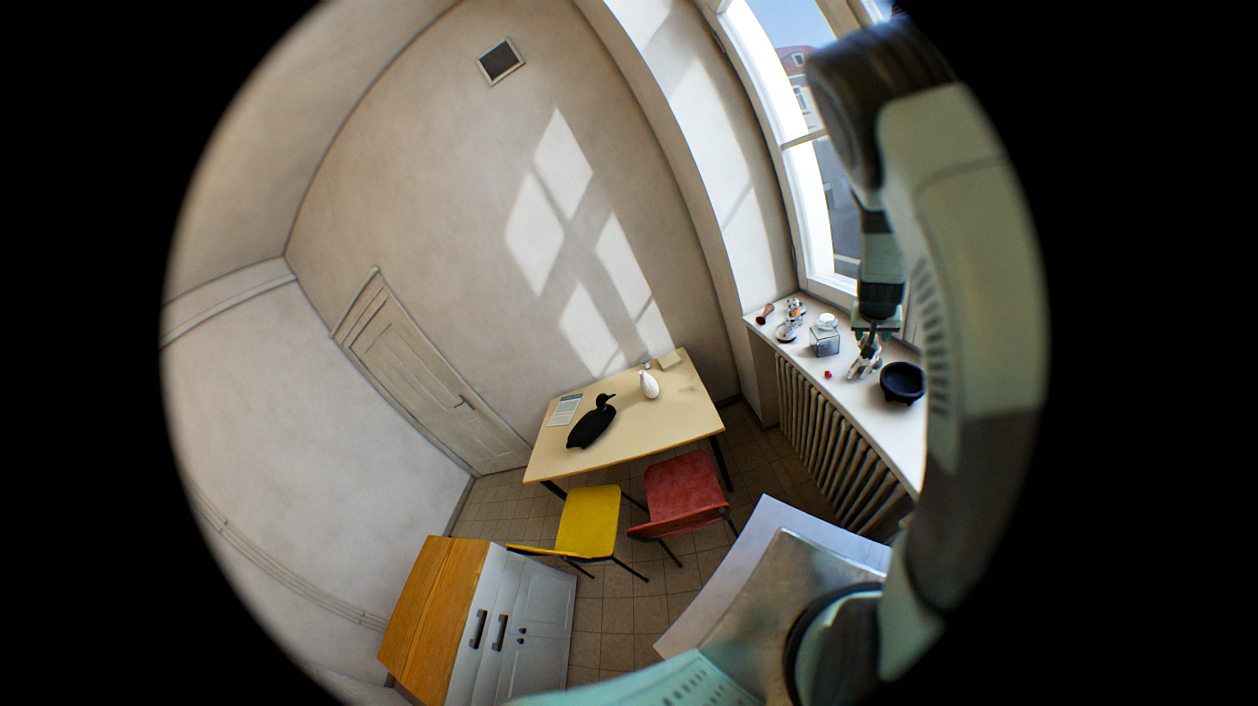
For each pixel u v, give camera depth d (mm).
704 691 81
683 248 1213
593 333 1497
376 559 1148
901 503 377
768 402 1301
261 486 624
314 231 1112
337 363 1564
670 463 1148
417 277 1330
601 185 1073
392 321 1502
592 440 1098
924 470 61
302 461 1003
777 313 909
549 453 1239
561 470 1090
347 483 1271
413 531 1575
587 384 1710
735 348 1408
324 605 550
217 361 530
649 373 1418
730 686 96
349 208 1067
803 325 769
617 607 932
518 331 1510
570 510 1174
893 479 356
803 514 359
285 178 687
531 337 1529
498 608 680
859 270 250
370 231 1160
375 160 937
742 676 107
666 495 1011
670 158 937
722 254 957
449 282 1348
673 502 965
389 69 649
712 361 1571
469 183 1061
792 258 880
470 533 1799
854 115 57
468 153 980
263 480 657
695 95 608
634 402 1264
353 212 1084
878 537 521
